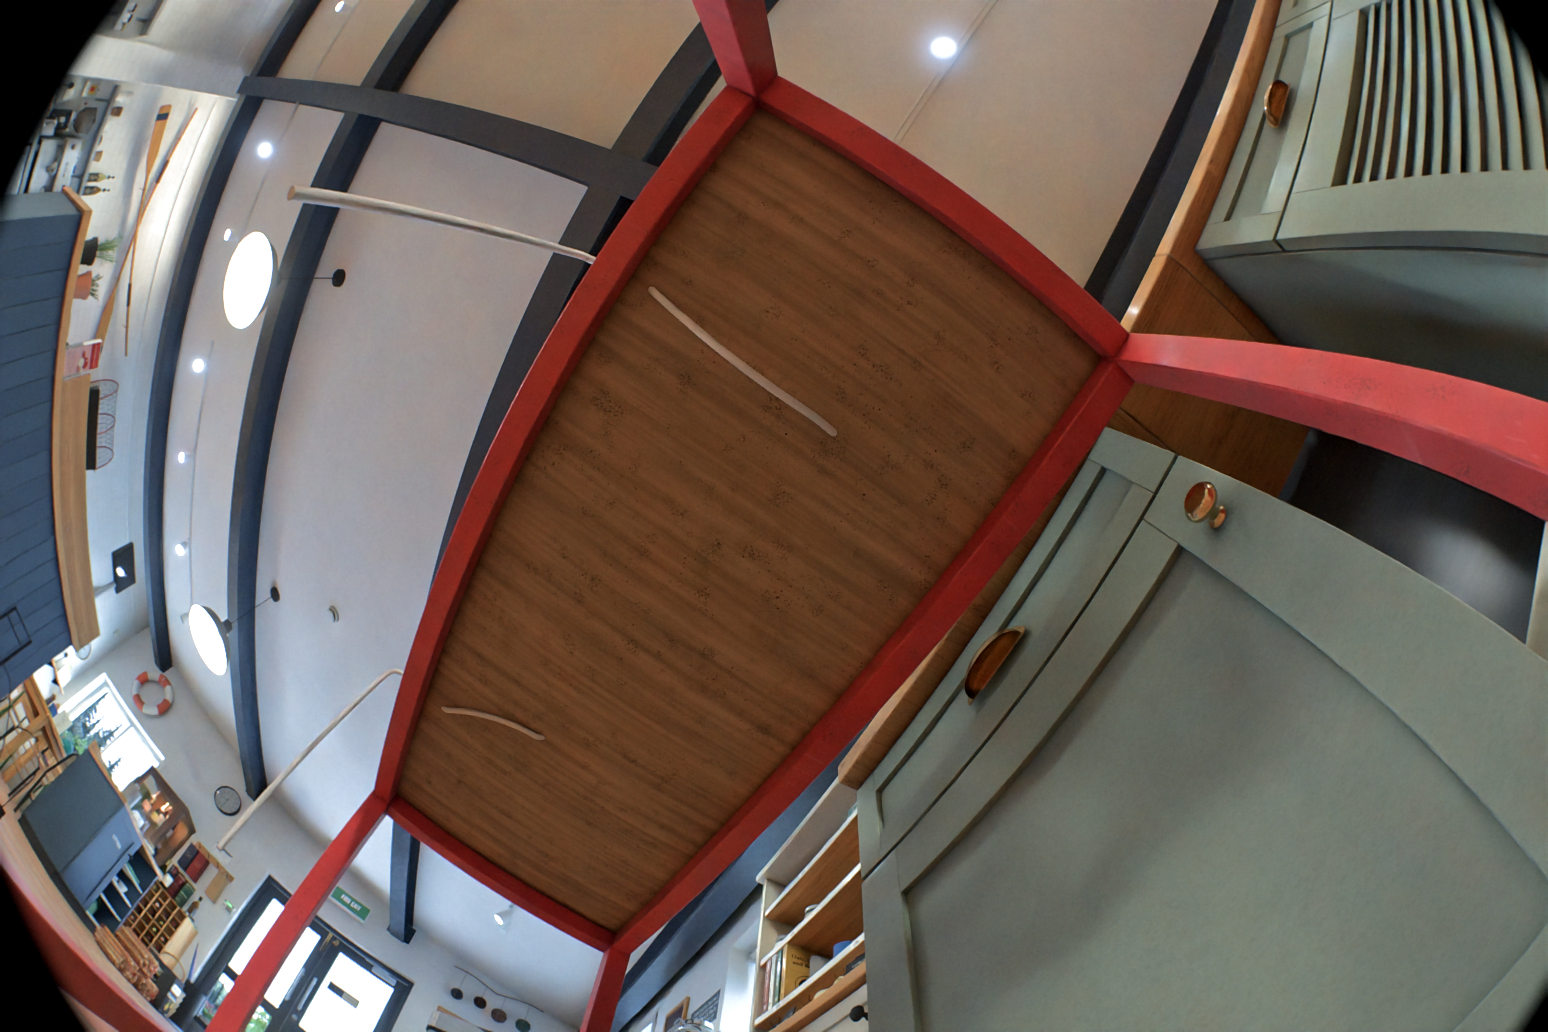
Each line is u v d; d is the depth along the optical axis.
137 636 3.343
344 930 3.151
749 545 0.624
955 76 1.913
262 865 3.004
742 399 0.582
